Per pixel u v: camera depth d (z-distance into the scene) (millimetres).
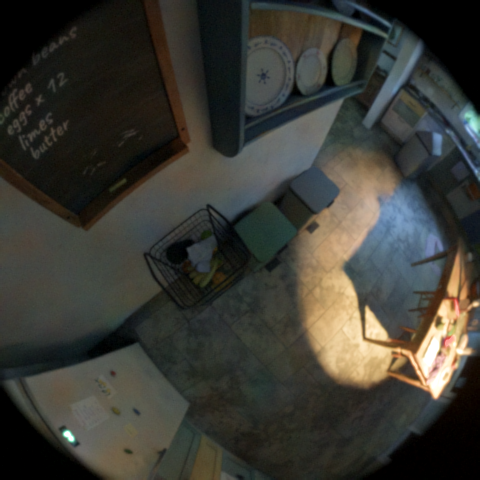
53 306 566
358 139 2114
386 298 1505
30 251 338
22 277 349
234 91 330
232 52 243
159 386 1124
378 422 1040
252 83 421
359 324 1449
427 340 684
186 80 340
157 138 422
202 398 1287
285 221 1218
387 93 1520
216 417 1223
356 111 2339
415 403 1017
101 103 248
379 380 1239
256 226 1209
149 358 1334
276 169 1156
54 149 238
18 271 325
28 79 95
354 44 431
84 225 397
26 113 138
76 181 336
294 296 1552
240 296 1563
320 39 375
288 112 535
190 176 665
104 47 157
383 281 1558
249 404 1267
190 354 1415
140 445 500
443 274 923
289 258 1649
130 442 476
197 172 674
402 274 1567
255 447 1092
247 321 1499
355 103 2419
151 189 575
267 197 1497
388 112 1946
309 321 1484
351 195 1838
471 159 1118
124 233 640
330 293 1549
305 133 991
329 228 1727
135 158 423
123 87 253
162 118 382
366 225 1735
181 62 290
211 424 1196
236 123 414
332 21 299
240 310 1527
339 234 1709
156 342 1439
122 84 246
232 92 337
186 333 1470
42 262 400
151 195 597
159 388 1102
